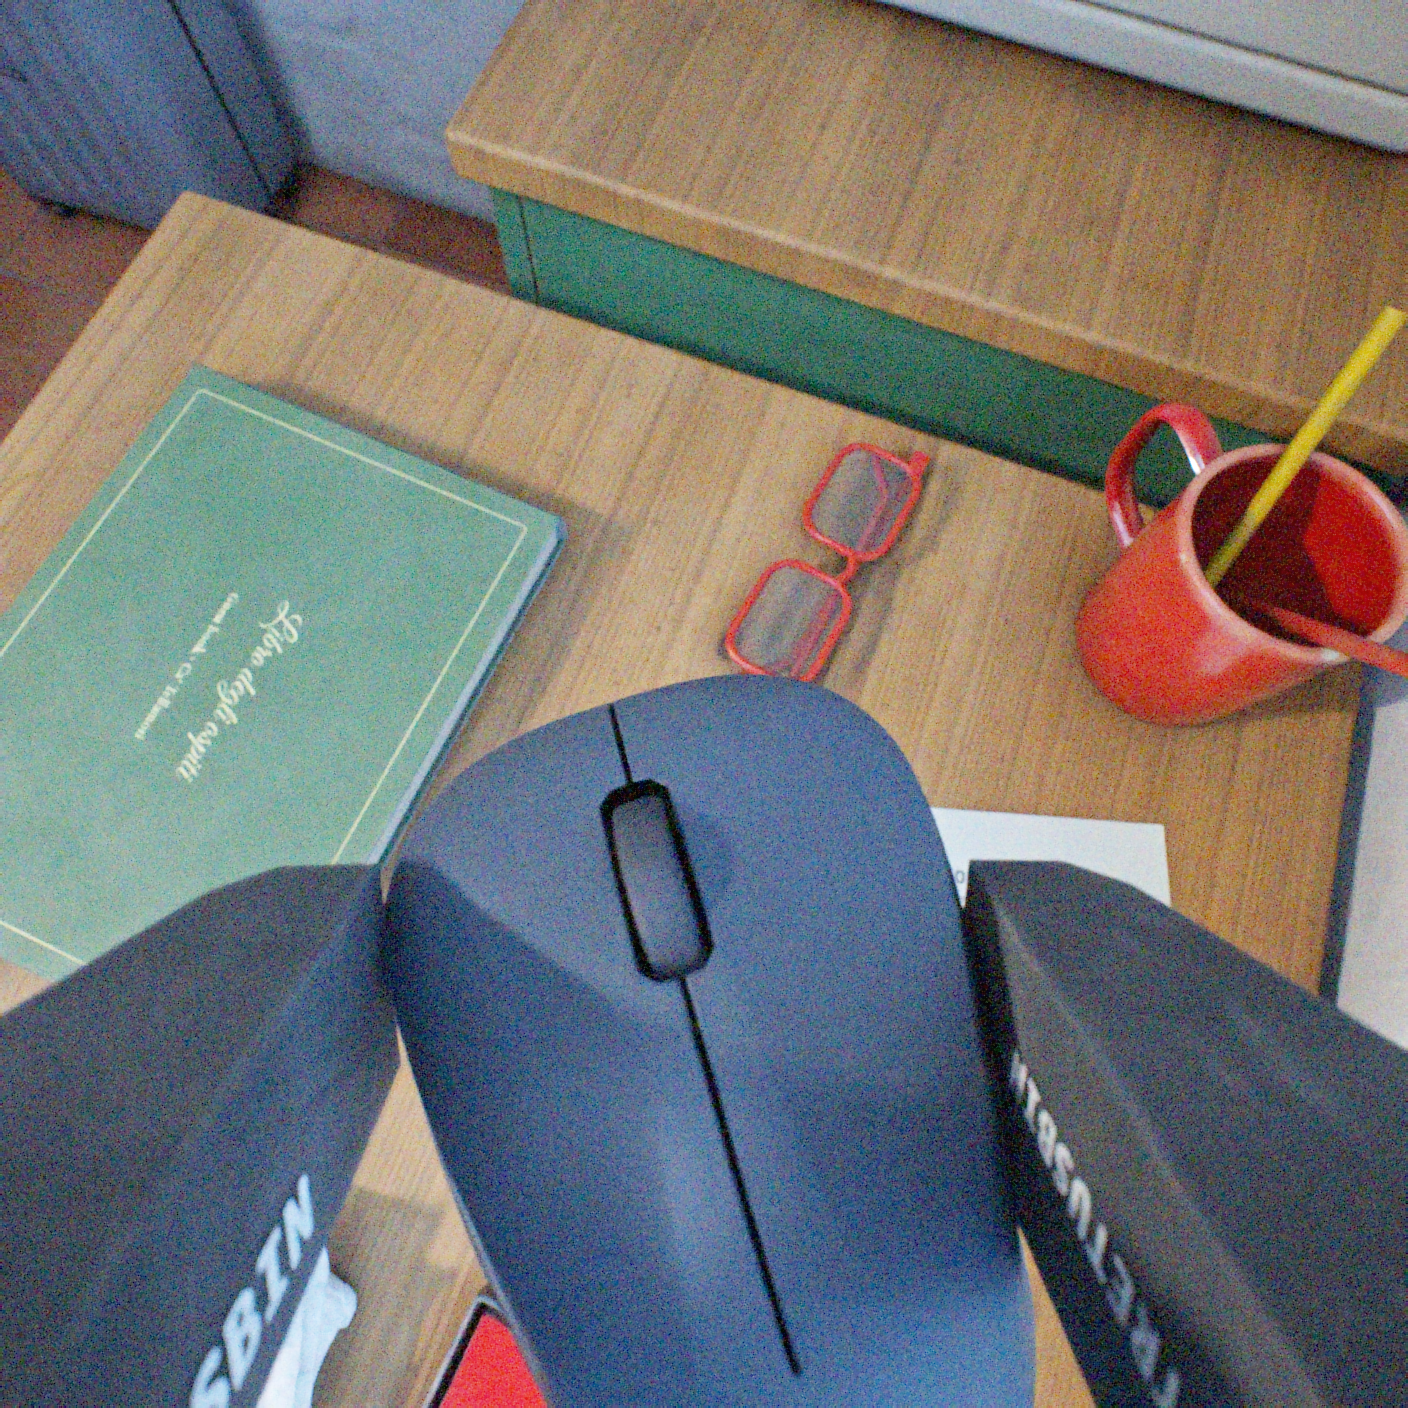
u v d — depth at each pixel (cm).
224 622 36.2
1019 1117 8.2
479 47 112.3
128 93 106.2
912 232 40.2
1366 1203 5.5
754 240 40.4
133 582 36.6
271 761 34.6
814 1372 6.9
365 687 35.6
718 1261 7.1
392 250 137.9
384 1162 32.5
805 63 43.1
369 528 37.8
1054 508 41.9
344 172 141.1
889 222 40.3
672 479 41.6
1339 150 42.7
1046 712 38.7
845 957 8.2
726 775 9.4
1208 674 32.8
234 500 37.9
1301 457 31.4
